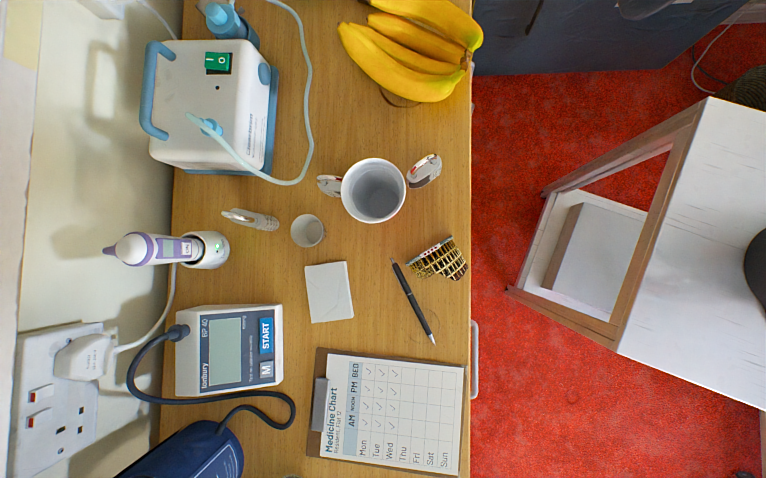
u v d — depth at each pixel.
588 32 1.092
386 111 0.530
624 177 1.300
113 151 0.478
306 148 0.541
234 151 0.407
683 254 0.536
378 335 0.511
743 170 0.534
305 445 0.512
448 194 0.512
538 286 1.167
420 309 0.499
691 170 0.542
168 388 0.541
